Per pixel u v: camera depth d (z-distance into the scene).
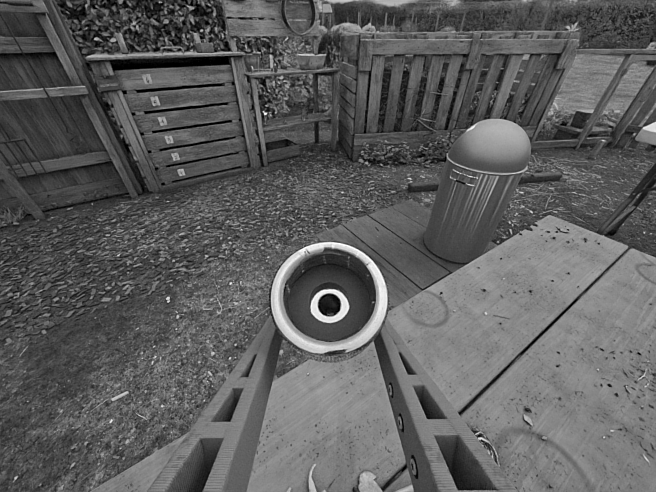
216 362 1.048
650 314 0.295
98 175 2.087
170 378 0.996
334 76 2.585
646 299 0.312
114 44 2.613
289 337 0.066
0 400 0.947
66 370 1.027
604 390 0.232
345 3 19.629
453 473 0.050
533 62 2.407
